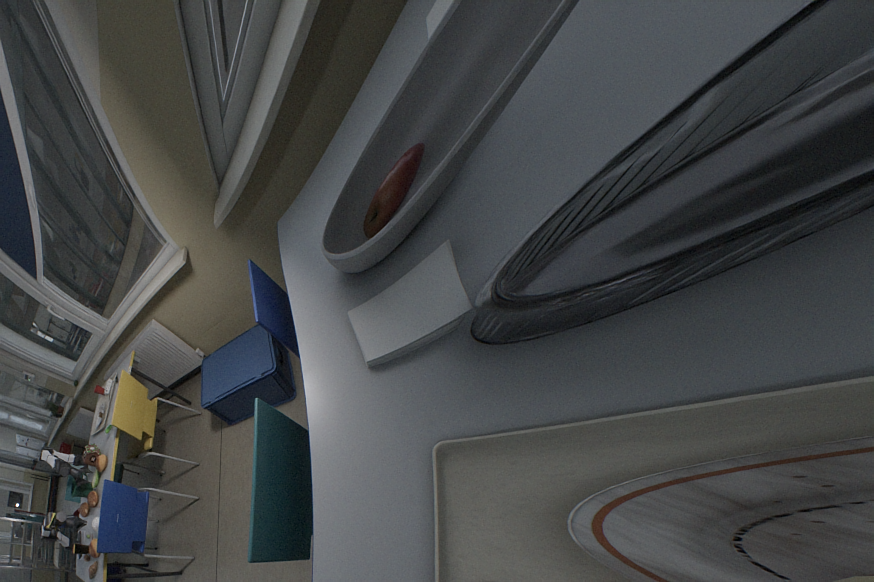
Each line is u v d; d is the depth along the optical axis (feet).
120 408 4.503
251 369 4.184
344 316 1.668
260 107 2.206
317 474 1.738
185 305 4.667
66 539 4.905
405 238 1.429
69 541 5.101
